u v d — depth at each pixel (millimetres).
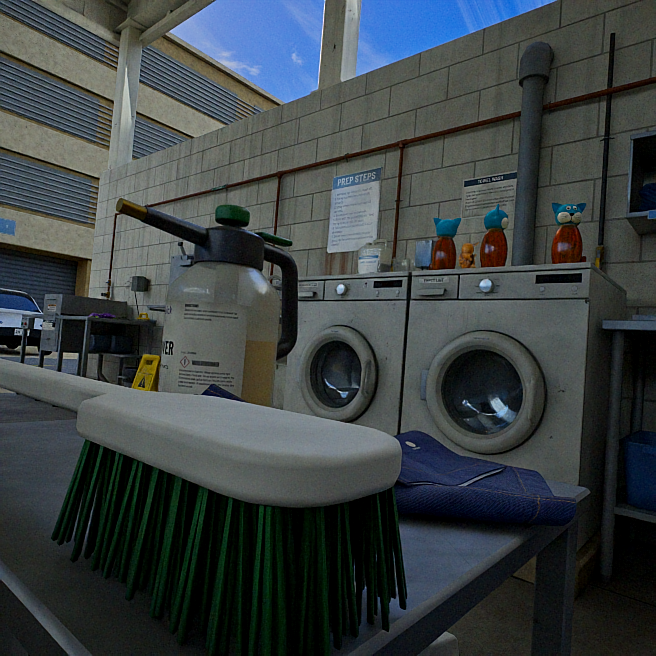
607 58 2317
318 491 149
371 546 177
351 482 156
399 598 189
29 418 3805
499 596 1508
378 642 173
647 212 1904
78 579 197
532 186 2400
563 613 395
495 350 1770
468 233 2704
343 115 3371
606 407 1887
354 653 164
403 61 3080
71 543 230
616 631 1358
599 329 1745
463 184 2742
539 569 409
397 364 2069
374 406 2128
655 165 2157
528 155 2410
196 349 504
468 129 2754
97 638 160
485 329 1833
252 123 4010
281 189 3720
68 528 224
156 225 497
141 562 188
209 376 502
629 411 2147
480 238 2656
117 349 4658
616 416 1669
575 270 1644
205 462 159
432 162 2887
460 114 2793
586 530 1705
